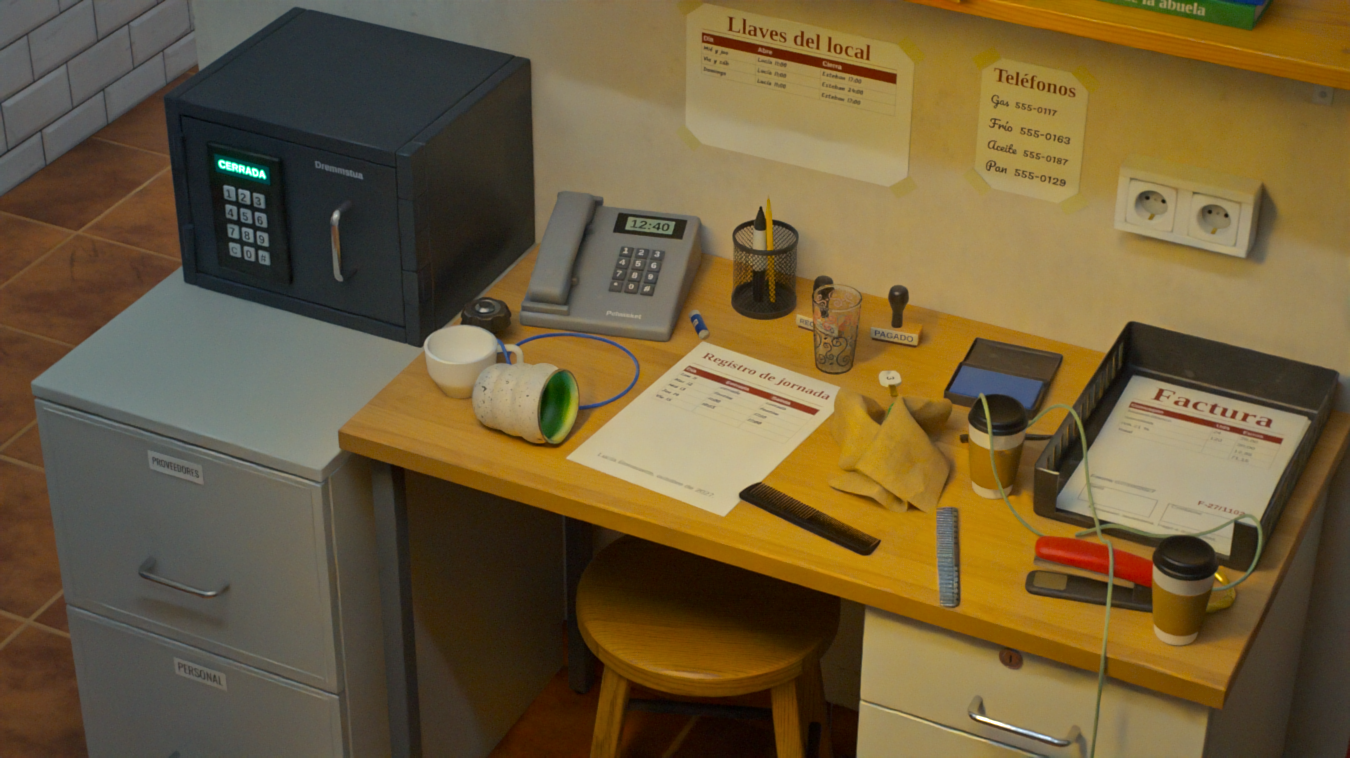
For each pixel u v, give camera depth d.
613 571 3.219
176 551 3.164
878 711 2.829
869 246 3.195
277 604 3.128
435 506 3.275
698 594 3.186
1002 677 2.727
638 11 3.178
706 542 2.793
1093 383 2.950
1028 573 2.724
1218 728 2.702
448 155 3.142
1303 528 2.818
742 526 2.805
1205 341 3.017
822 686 3.412
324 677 3.154
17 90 4.949
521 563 3.563
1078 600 2.693
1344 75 2.516
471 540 3.397
